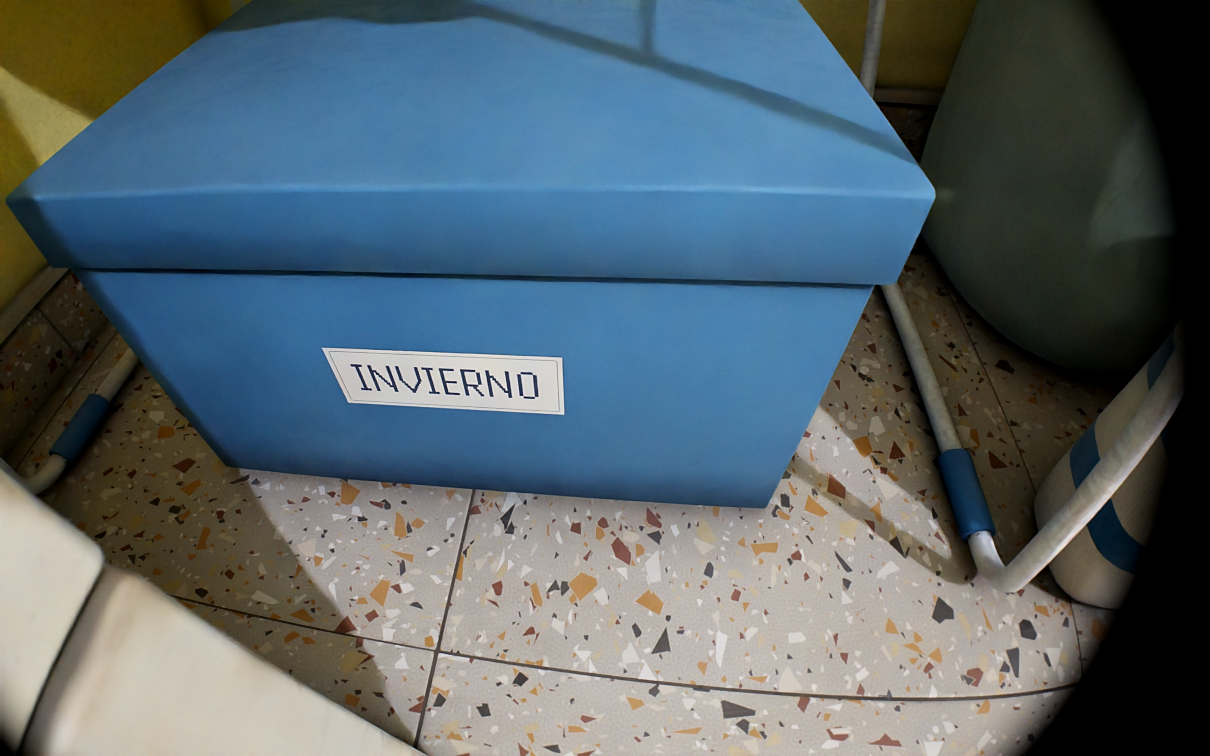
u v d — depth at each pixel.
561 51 0.307
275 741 0.109
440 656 0.333
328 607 0.358
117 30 0.553
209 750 0.088
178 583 0.372
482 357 0.300
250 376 0.340
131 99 0.321
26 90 0.460
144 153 0.267
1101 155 0.317
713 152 0.224
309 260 0.257
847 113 0.240
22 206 0.254
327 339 0.305
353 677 0.327
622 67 0.286
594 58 0.297
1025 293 0.408
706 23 0.324
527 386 0.313
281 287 0.281
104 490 0.427
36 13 0.456
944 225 0.492
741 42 0.301
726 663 0.317
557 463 0.368
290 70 0.322
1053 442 0.389
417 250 0.245
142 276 0.288
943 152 0.488
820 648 0.316
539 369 0.301
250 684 0.101
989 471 0.380
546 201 0.220
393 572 0.371
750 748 0.285
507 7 0.367
